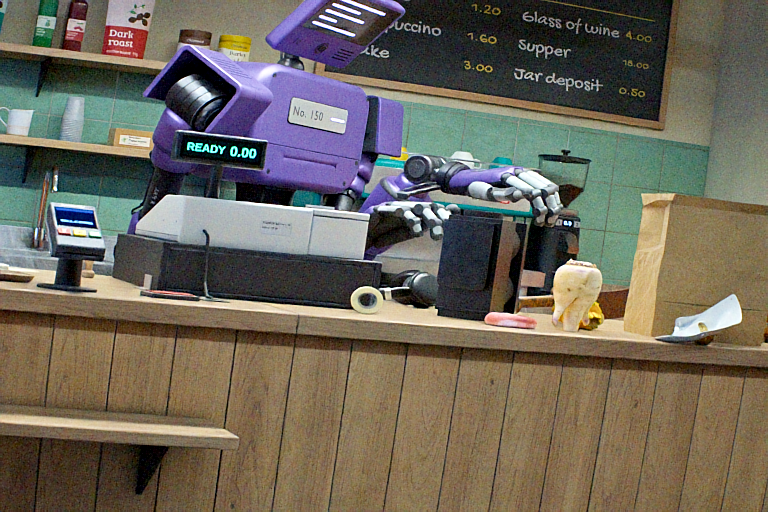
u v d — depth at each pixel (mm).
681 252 2843
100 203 4667
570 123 5272
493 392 2587
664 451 2727
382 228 3220
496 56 5124
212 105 3226
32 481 2299
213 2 4765
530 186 3283
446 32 5049
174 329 2371
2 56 4491
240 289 2651
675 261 2839
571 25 5224
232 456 2420
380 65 4969
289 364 2446
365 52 4947
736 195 5293
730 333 2877
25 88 4551
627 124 5353
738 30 5390
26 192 4577
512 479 2613
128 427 2189
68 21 4428
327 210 2723
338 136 3657
